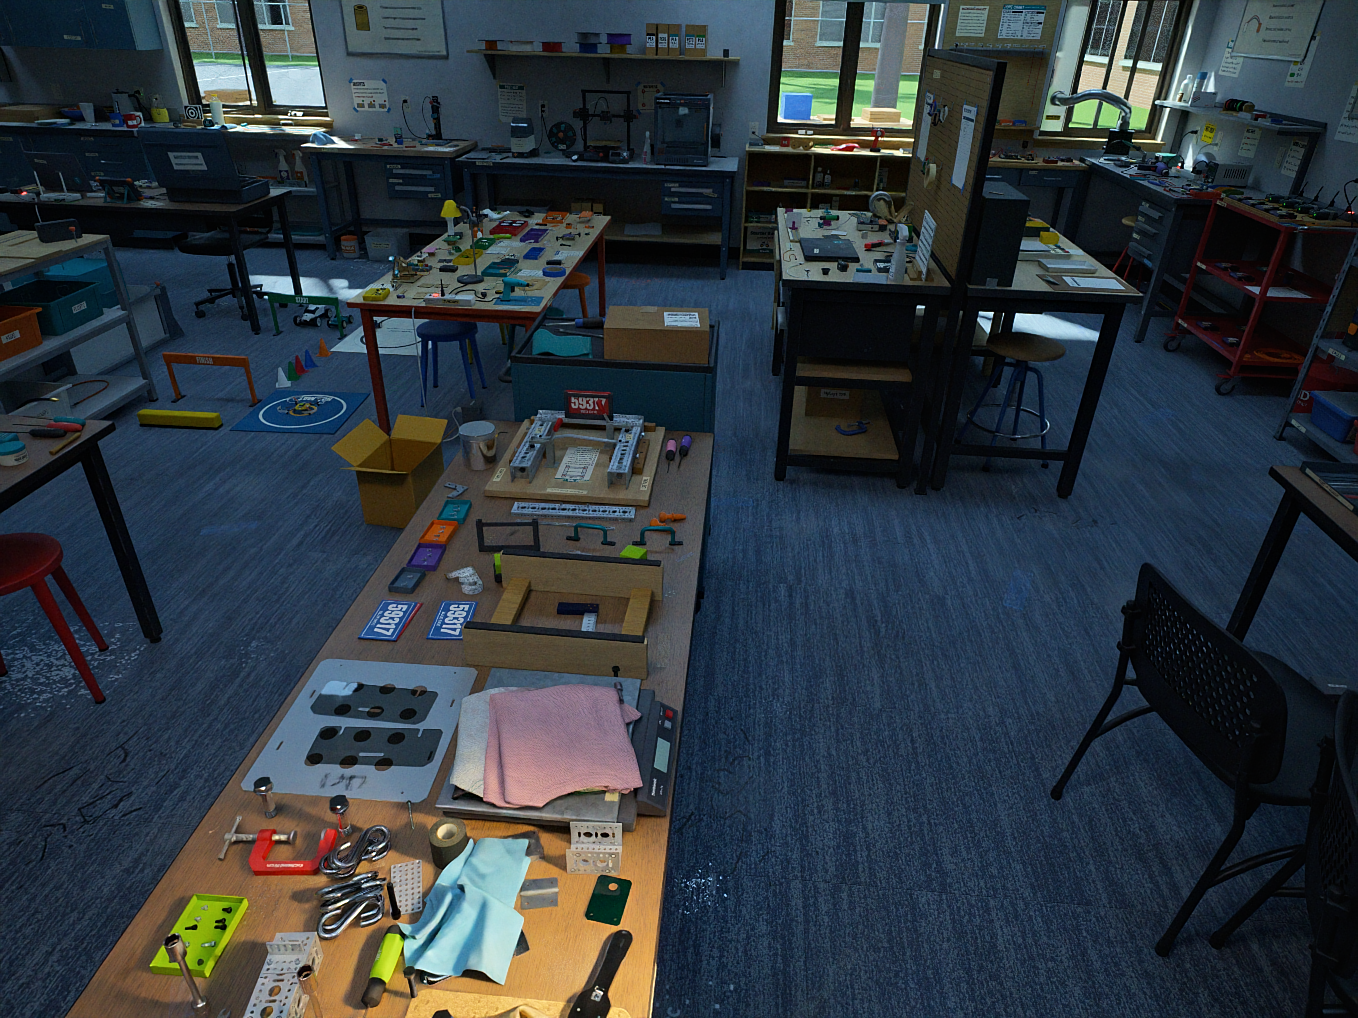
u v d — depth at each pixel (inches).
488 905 42.99
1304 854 66.59
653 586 67.63
